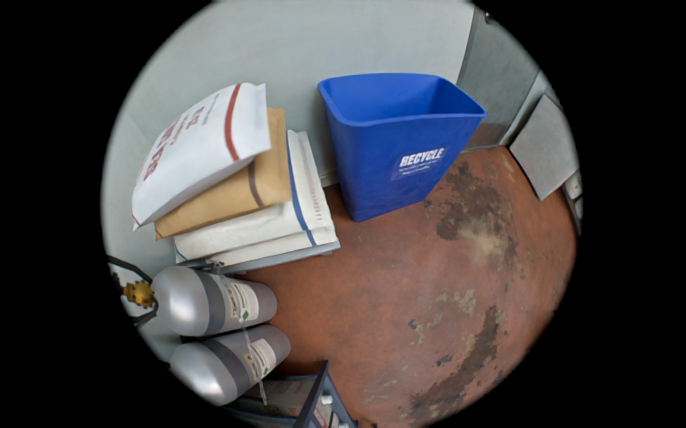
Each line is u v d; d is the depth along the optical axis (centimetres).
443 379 41.2
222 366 19.2
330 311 67.1
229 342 30.7
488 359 39.5
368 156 40.9
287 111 51.6
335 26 28.6
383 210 80.6
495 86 51.0
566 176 43.0
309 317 65.9
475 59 38.2
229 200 27.6
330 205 90.6
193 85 27.8
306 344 59.3
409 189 67.9
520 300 52.1
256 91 32.6
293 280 74.1
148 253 26.7
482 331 50.9
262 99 30.7
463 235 78.2
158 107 24.8
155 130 30.0
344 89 46.1
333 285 72.6
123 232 17.7
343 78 42.5
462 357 46.0
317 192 46.2
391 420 30.3
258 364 30.8
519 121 81.7
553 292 42.2
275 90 43.0
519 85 46.3
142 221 19.0
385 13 25.3
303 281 73.9
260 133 24.8
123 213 18.7
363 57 39.9
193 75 25.1
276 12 20.2
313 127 61.3
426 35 31.9
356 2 21.6
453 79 49.8
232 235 36.5
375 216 84.8
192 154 18.9
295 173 42.0
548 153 58.0
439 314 61.4
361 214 75.7
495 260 68.7
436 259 74.3
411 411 32.3
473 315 57.2
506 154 105.3
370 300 68.5
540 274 54.7
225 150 20.8
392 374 48.8
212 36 18.3
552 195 81.5
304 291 71.7
